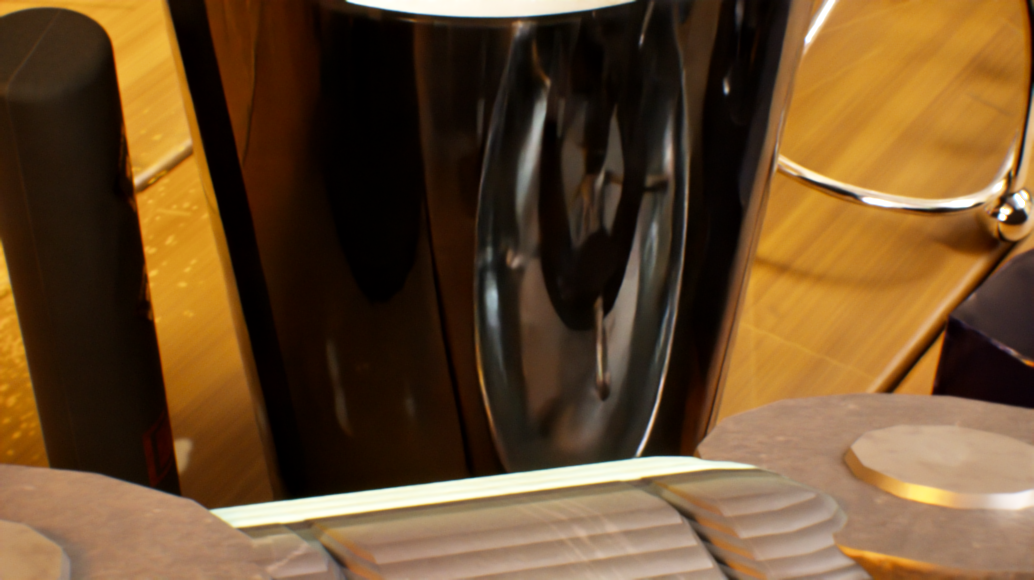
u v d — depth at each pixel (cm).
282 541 7.2
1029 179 39.9
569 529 7.5
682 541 7.6
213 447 34.9
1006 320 30.9
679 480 8.1
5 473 7.7
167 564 7.0
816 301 37.5
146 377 29.6
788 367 36.3
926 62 42.4
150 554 7.0
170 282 37.7
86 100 25.9
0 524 7.1
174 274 37.8
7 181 26.6
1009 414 9.3
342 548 7.3
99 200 27.0
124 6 43.5
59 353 28.7
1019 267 31.7
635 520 7.6
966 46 42.8
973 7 43.8
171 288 37.6
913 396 9.5
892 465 8.4
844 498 8.2
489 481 8.2
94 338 28.5
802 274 38.0
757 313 37.2
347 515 7.6
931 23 43.4
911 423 9.1
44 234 27.1
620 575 7.3
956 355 31.3
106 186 27.0
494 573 7.2
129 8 43.5
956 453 8.7
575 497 7.8
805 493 8.0
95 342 28.5
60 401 29.4
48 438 30.3
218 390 35.8
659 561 7.5
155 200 39.3
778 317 37.2
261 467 34.6
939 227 38.9
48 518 7.3
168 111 41.1
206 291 37.5
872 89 41.8
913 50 42.7
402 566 7.2
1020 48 42.8
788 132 40.8
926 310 37.3
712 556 7.7
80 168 26.5
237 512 7.7
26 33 26.3
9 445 34.9
